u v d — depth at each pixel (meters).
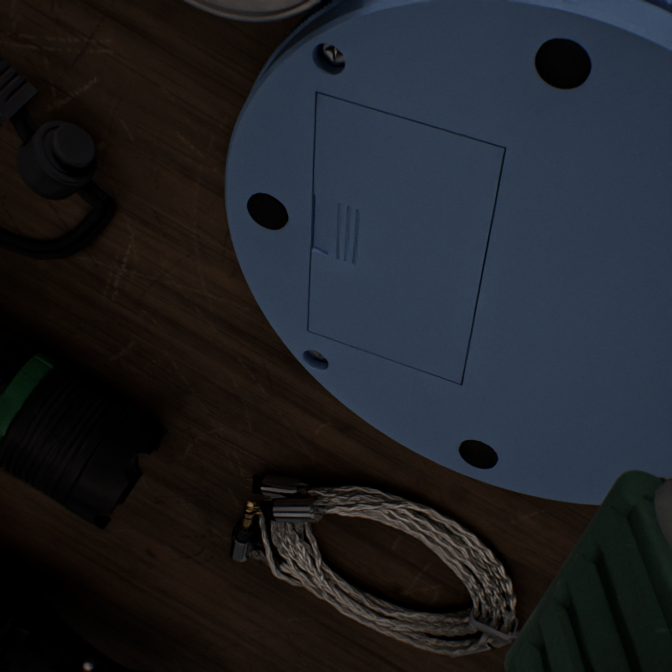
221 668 0.454
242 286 0.294
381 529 0.343
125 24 0.252
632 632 0.075
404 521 0.324
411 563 0.349
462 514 0.321
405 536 0.340
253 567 0.390
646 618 0.074
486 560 0.326
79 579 0.452
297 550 0.361
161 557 0.412
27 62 0.272
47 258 0.316
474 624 0.340
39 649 0.430
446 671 0.384
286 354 0.306
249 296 0.296
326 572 0.365
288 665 0.428
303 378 0.310
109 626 0.471
